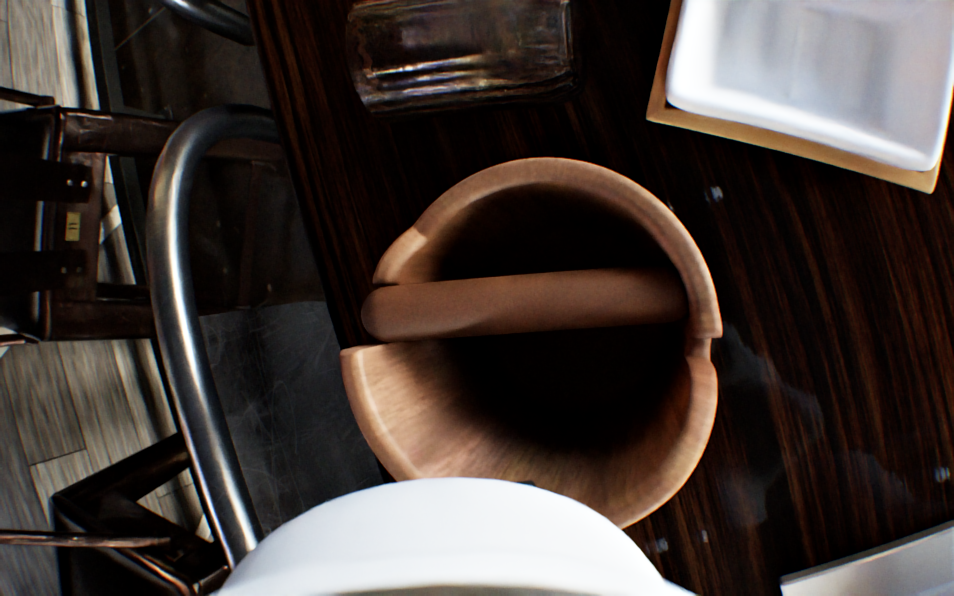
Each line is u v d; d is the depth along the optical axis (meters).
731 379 0.258
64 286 0.708
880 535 0.238
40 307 0.694
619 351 0.261
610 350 0.263
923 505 0.230
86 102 1.449
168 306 0.291
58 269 0.691
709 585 0.270
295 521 0.083
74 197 0.696
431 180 0.299
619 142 0.265
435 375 0.228
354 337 0.324
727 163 0.249
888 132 0.199
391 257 0.198
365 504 0.080
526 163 0.186
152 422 1.419
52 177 0.650
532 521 0.074
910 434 0.230
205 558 0.690
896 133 0.195
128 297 1.149
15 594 0.948
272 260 1.437
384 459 0.187
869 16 0.199
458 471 0.196
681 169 0.256
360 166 0.313
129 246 1.332
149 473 0.882
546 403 0.271
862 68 0.202
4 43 1.211
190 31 1.474
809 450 0.248
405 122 0.301
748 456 0.258
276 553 0.073
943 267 0.219
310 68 0.318
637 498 0.160
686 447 0.158
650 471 0.163
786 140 0.207
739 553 0.263
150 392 1.441
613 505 0.164
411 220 0.305
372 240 0.315
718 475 0.264
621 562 0.070
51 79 1.343
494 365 0.275
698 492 0.268
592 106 0.267
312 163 0.323
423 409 0.211
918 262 0.223
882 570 0.231
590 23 0.263
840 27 0.205
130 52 1.566
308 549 0.070
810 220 0.239
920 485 0.230
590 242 0.260
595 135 0.268
